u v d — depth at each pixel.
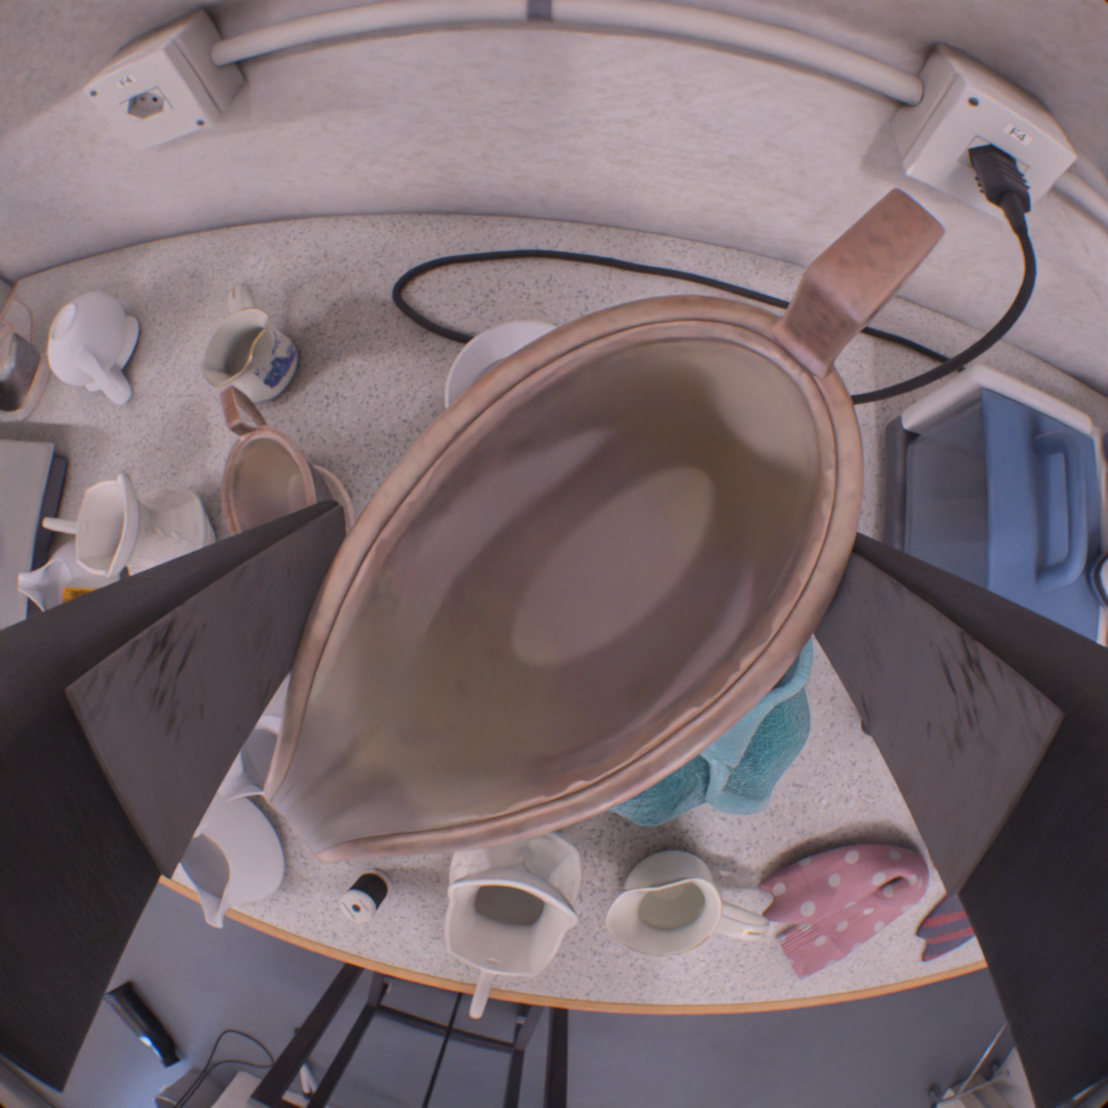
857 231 0.061
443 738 0.096
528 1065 1.097
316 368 0.399
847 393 0.078
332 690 0.080
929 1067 1.000
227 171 0.347
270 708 0.319
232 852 0.308
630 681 0.128
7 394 0.364
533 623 0.147
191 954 1.149
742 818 0.352
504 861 0.294
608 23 0.192
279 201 0.400
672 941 0.293
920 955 0.326
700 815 0.353
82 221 0.369
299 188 0.383
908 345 0.384
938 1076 0.985
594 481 0.141
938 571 0.065
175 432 0.398
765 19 0.178
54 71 0.155
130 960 1.138
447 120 0.305
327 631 0.080
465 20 0.197
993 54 0.128
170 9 0.153
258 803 0.361
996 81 0.135
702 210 0.367
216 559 0.065
